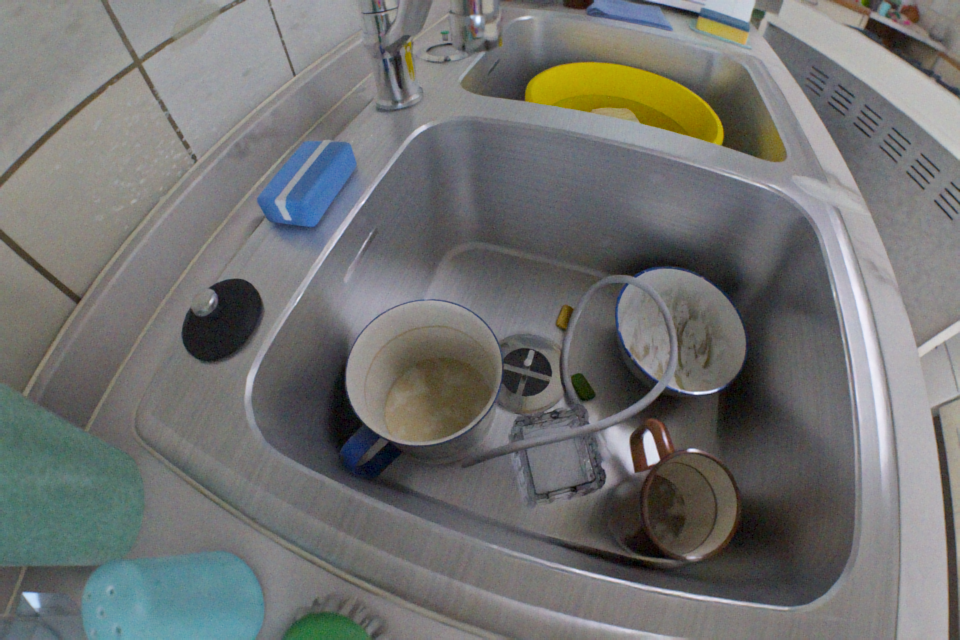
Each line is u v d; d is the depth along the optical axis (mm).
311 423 282
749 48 473
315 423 288
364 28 296
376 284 343
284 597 153
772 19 663
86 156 178
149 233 231
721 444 326
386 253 347
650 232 374
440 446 276
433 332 355
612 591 145
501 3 582
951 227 422
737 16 515
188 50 220
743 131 430
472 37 144
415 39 488
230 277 260
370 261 325
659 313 396
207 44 233
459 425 362
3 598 127
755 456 265
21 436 106
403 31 233
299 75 339
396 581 154
